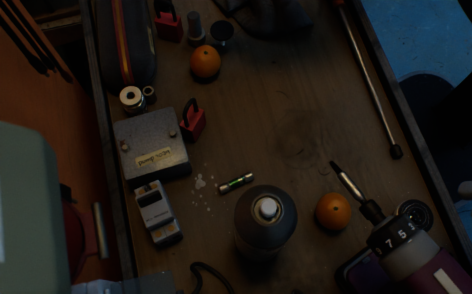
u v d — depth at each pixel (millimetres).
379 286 515
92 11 723
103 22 653
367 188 613
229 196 606
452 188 1341
